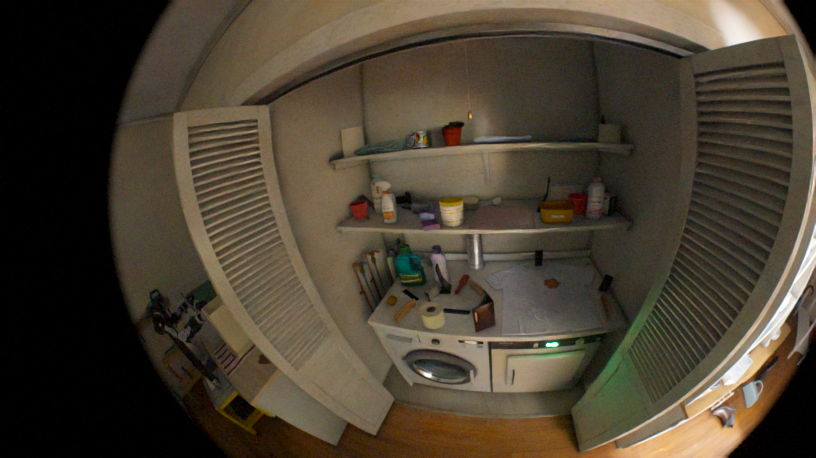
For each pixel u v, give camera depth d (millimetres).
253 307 397
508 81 1141
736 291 191
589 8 256
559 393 1027
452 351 958
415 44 394
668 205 591
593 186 897
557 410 888
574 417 770
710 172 299
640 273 746
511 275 1287
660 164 628
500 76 1137
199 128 236
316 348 605
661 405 254
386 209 1045
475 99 1196
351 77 1104
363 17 302
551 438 675
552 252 1412
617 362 586
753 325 113
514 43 1060
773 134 108
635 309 731
